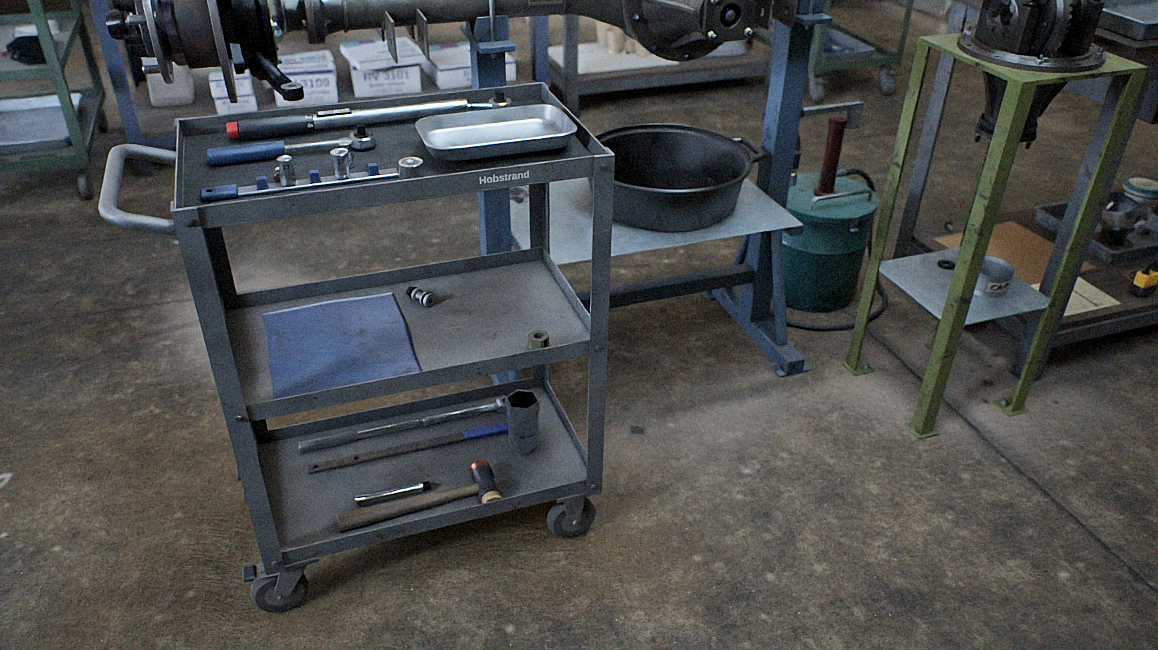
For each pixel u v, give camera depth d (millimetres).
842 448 2056
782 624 1647
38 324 2425
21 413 2113
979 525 1862
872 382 2267
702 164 2261
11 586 1691
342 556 1765
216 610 1653
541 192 1733
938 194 3203
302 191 1288
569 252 1938
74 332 2396
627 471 1980
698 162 2266
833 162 2403
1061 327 2220
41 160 2907
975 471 1998
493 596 1690
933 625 1650
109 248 2780
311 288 1672
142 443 2032
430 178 1270
